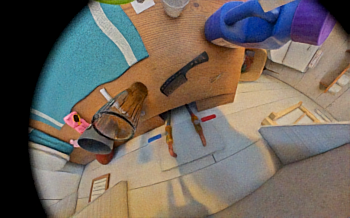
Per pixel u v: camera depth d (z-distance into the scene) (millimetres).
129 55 95
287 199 68
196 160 252
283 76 765
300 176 86
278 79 874
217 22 70
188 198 184
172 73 193
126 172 230
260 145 256
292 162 159
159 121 331
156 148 290
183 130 305
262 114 352
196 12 69
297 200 52
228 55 191
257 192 154
